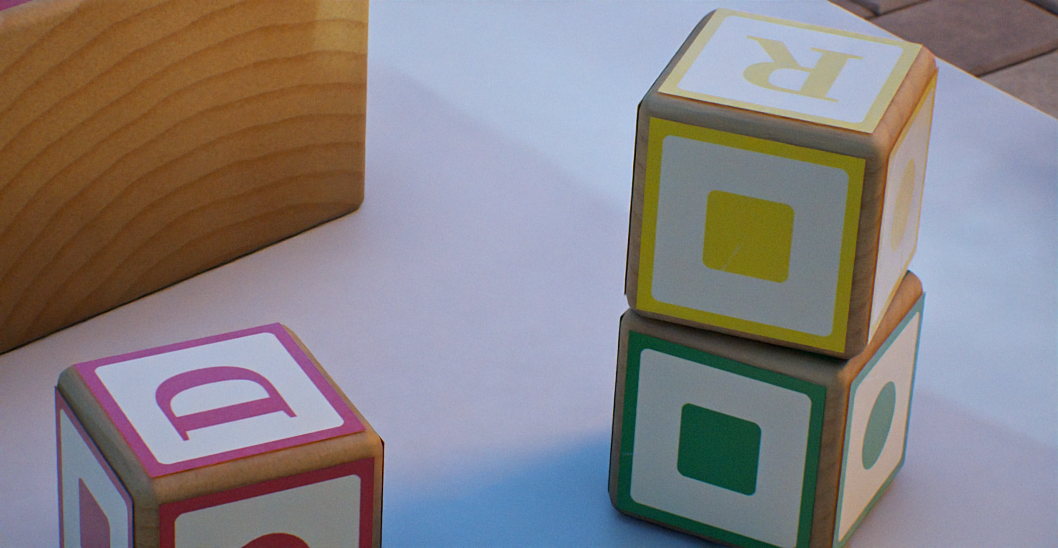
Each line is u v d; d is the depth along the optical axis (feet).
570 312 1.649
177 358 1.374
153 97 1.588
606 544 1.465
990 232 1.747
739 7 1.991
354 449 1.327
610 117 1.848
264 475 1.310
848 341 1.390
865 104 1.371
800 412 1.408
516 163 1.792
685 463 1.449
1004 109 1.882
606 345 1.621
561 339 1.624
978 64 6.541
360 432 1.332
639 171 1.387
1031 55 6.615
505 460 1.523
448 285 1.667
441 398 1.569
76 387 1.355
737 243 1.384
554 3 1.983
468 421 1.551
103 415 1.334
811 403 1.403
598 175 1.784
